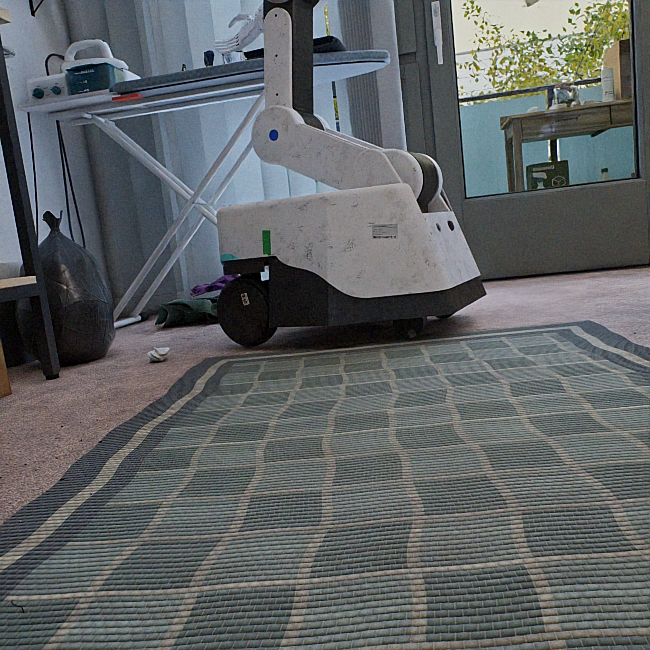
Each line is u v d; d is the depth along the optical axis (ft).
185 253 9.124
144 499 2.289
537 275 8.534
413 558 1.675
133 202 8.875
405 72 8.311
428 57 8.232
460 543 1.725
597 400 2.841
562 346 4.026
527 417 2.716
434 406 3.034
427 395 3.241
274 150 5.436
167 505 2.211
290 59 5.342
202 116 8.299
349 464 2.404
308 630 1.418
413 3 8.209
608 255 8.237
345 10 7.745
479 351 4.159
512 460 2.263
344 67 6.892
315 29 7.991
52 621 1.572
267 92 5.493
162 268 8.899
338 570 1.658
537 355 3.854
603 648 1.256
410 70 8.296
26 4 7.957
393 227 4.735
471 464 2.269
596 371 3.334
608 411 2.675
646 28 7.730
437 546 1.723
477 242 8.504
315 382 3.809
